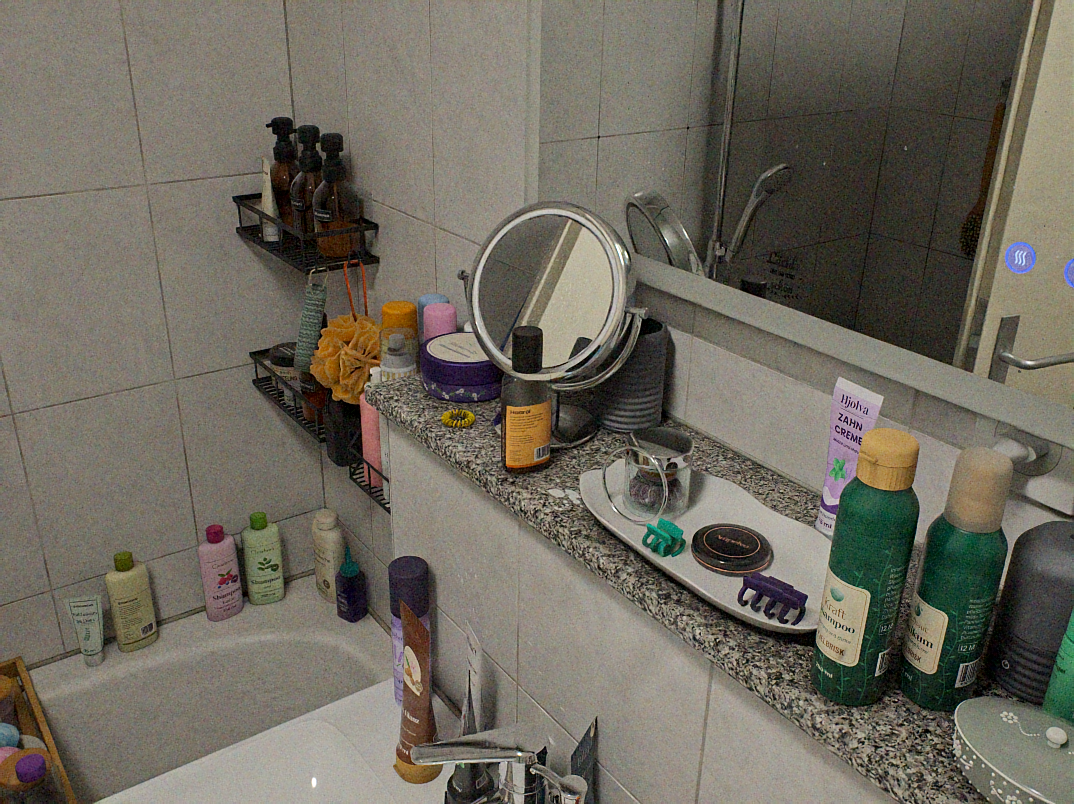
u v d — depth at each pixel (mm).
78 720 1698
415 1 1265
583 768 876
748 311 919
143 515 1749
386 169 1434
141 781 1786
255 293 1727
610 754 891
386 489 1199
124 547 1749
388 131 1403
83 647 1710
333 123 1541
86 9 1424
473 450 962
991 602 608
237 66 1575
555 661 933
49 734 1530
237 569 1842
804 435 898
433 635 1152
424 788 1035
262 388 1731
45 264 1511
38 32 1400
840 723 628
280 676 1840
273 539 1853
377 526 1773
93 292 1567
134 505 1733
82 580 1726
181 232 1615
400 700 1135
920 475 806
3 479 1586
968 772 578
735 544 784
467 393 1056
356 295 1619
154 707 1765
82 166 1494
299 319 1794
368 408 1195
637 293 1042
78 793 1728
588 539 820
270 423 1833
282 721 1863
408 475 1106
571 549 827
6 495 1598
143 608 1748
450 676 1139
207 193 1618
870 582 601
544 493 888
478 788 988
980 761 565
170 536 1794
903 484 581
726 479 919
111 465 1683
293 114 1653
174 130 1553
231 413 1780
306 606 1897
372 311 1583
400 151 1388
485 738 893
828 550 776
